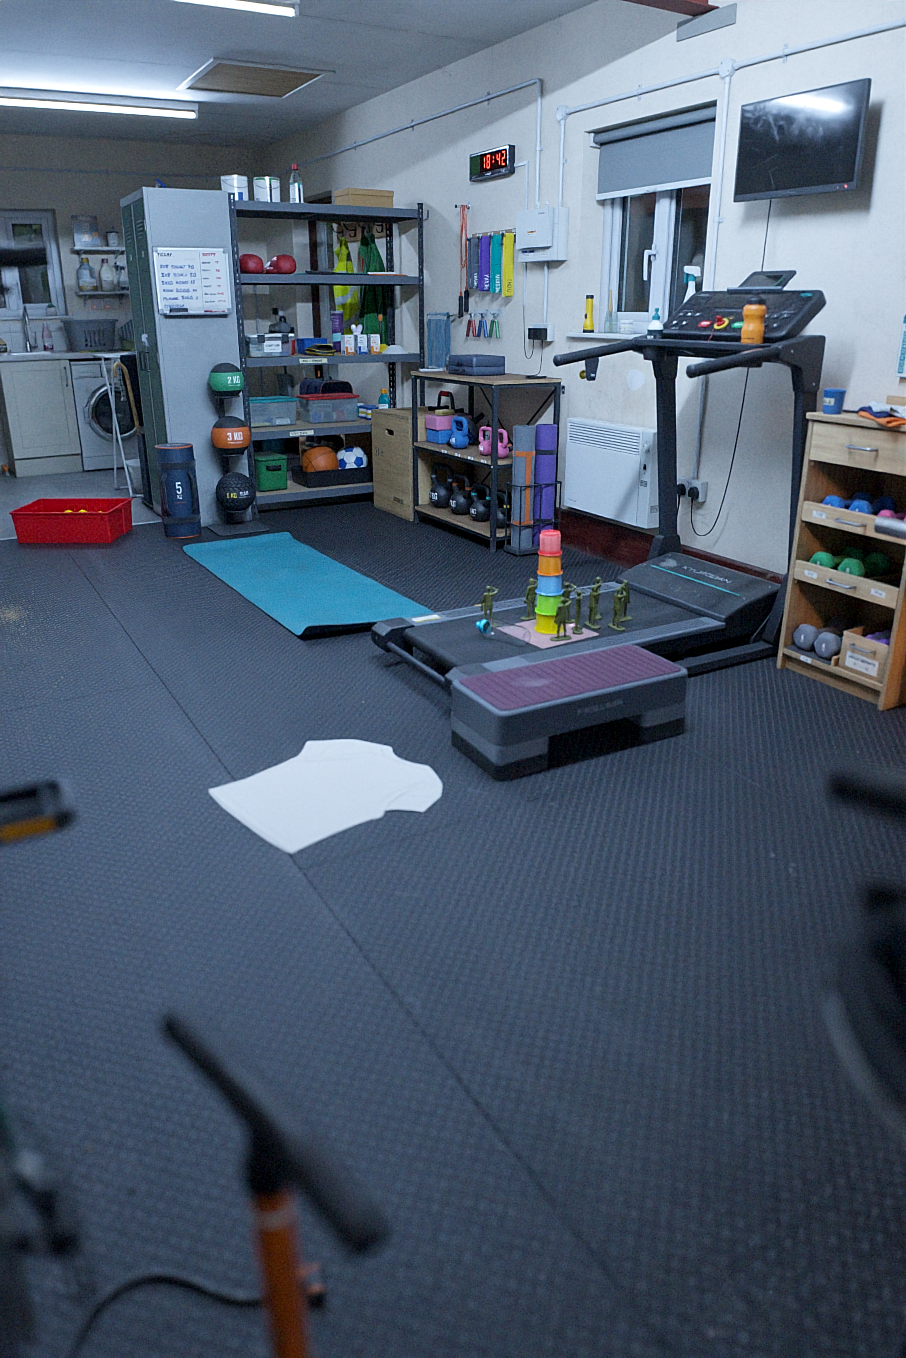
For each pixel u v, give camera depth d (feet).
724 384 12.297
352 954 5.870
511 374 16.030
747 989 5.551
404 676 10.341
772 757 8.466
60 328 23.880
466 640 10.083
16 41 14.384
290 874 6.707
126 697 9.774
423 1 12.928
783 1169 4.349
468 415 17.025
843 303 10.482
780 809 7.579
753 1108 4.700
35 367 22.255
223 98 18.813
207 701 9.676
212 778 8.083
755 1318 3.671
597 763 8.360
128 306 24.564
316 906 6.346
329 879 6.651
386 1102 4.752
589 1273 3.870
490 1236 4.037
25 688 10.004
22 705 9.569
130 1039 5.153
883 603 9.190
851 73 9.778
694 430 12.945
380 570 14.546
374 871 6.748
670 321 11.164
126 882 6.597
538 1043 5.147
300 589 13.477
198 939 6.000
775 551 12.097
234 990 5.546
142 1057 5.027
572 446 14.917
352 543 16.234
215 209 15.754
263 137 23.164
